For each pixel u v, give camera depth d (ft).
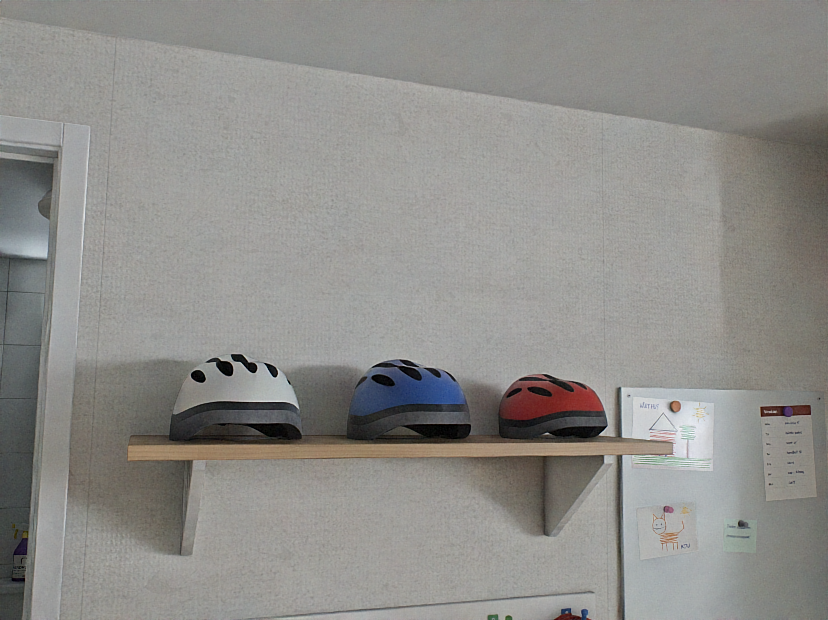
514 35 4.410
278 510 4.534
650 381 5.491
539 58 4.703
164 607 4.275
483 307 5.109
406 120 5.057
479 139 5.224
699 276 5.727
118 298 4.354
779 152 6.109
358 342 4.799
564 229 5.377
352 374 4.765
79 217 4.291
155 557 4.285
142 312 4.390
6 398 11.757
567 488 4.831
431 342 4.961
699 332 5.676
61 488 4.127
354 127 4.930
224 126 4.652
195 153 4.578
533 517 5.080
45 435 4.126
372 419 4.087
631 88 5.133
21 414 11.799
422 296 4.972
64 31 4.399
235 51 4.669
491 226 5.189
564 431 4.865
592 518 5.226
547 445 4.172
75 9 4.187
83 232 4.305
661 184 5.694
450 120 5.164
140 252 4.418
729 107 5.438
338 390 4.726
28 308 11.976
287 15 4.218
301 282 4.715
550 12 4.143
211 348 4.498
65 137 4.308
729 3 4.022
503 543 4.991
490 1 4.038
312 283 4.738
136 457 3.475
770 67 4.781
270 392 3.756
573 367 5.293
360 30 4.378
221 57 4.687
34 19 4.306
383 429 4.032
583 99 5.332
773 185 6.055
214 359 4.141
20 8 4.185
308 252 4.749
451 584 4.845
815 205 6.181
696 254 5.738
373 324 4.843
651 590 5.272
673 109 5.490
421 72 4.930
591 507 5.232
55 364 4.177
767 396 5.771
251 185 4.671
